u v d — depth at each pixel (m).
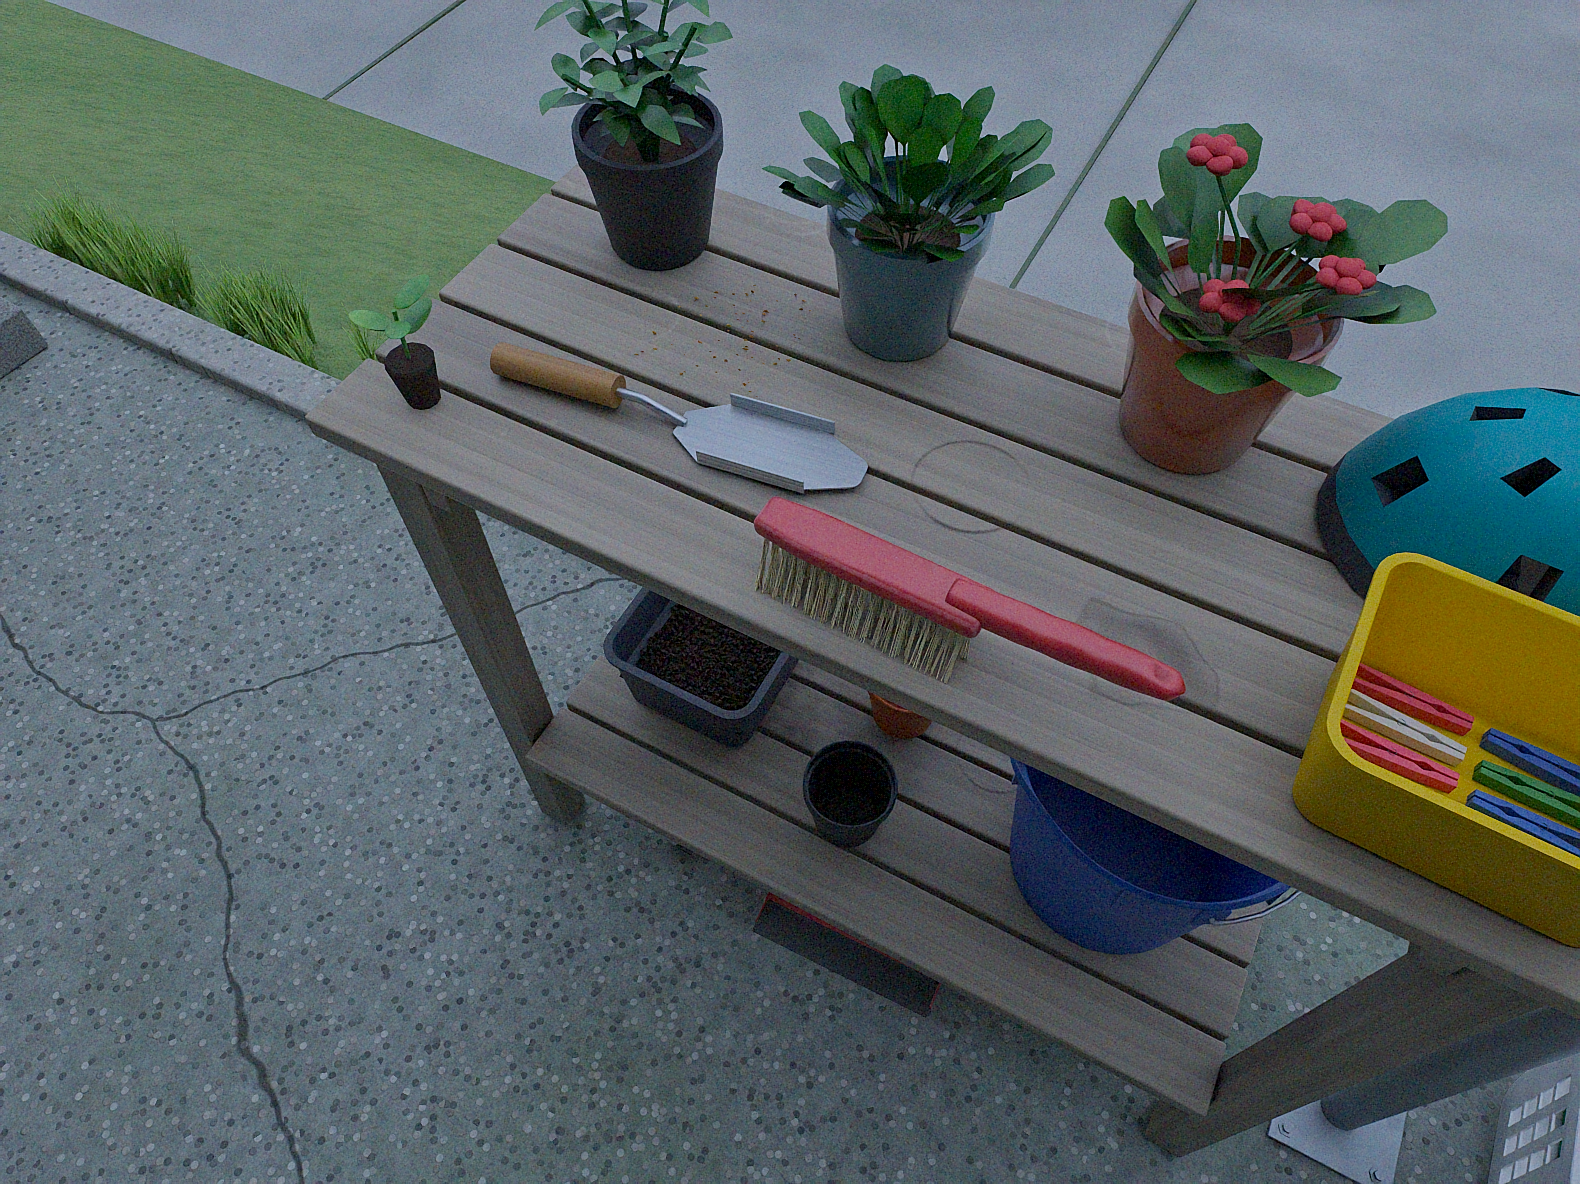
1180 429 0.752
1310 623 0.724
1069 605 0.732
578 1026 1.319
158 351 1.960
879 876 1.159
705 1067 1.293
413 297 0.767
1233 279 0.710
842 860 1.169
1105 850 1.172
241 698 1.571
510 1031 1.315
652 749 1.253
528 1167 1.233
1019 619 0.641
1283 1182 1.228
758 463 0.793
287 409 1.876
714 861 1.182
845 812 1.196
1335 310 0.699
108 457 1.829
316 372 1.900
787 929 1.382
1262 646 0.714
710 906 1.403
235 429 1.867
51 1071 1.287
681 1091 1.278
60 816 1.468
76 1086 1.278
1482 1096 1.279
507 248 0.949
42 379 1.932
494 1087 1.280
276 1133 1.251
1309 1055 0.859
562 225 0.956
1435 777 0.646
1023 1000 1.088
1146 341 0.717
